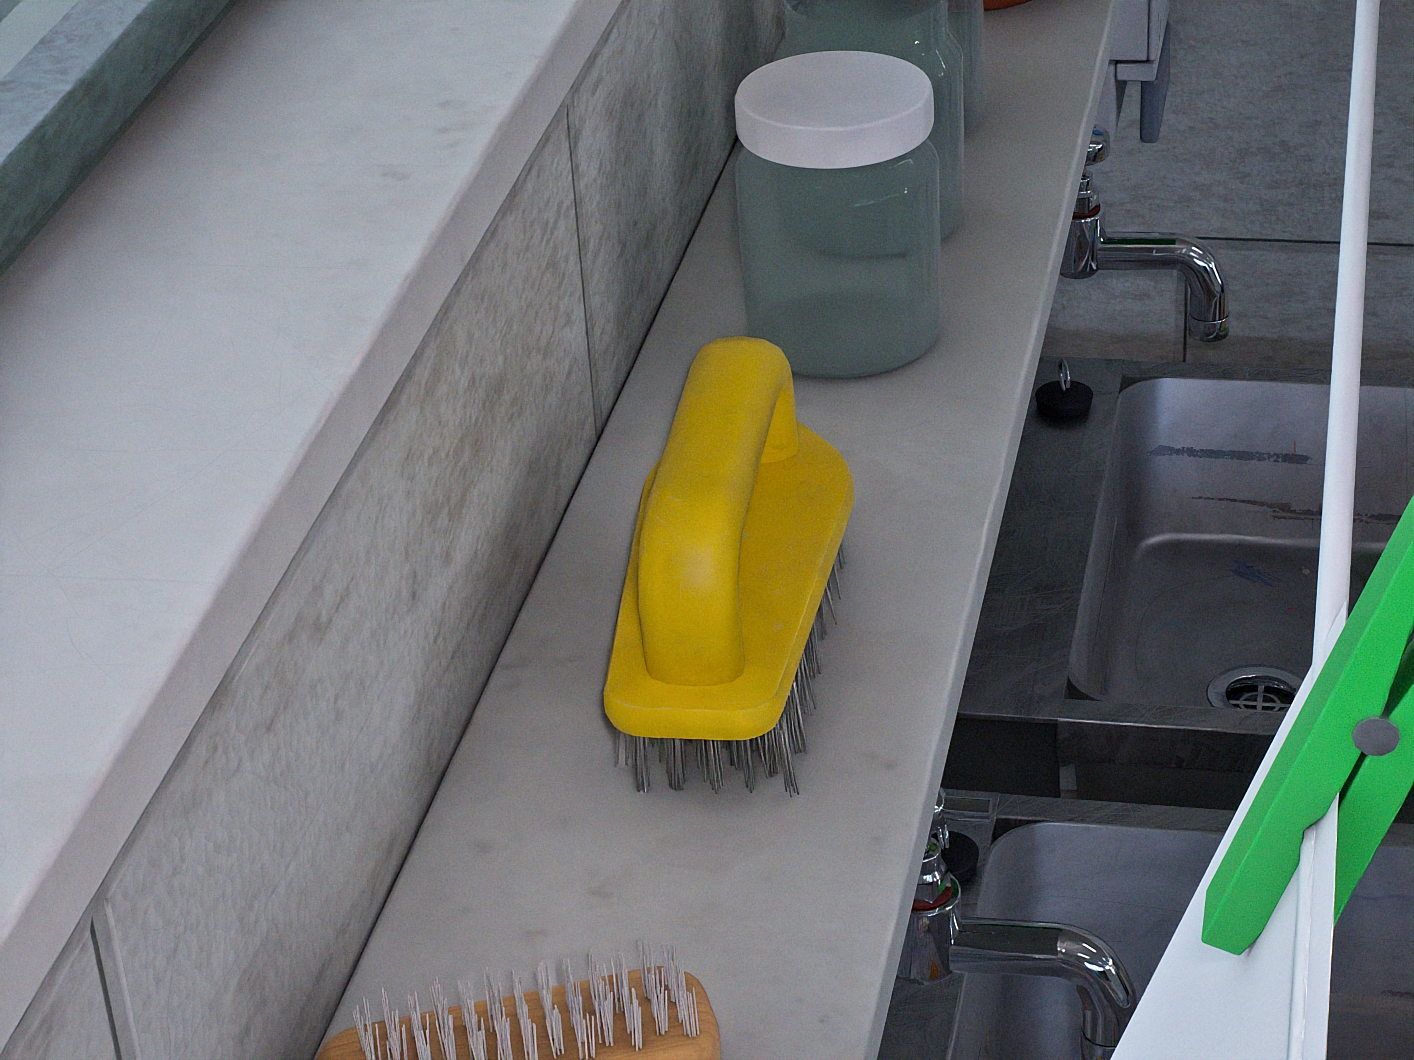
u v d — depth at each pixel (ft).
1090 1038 4.319
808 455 3.009
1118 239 6.086
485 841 2.702
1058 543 6.396
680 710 2.659
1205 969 1.252
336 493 2.465
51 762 1.871
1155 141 6.499
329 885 2.503
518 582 3.028
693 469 2.687
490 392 2.891
